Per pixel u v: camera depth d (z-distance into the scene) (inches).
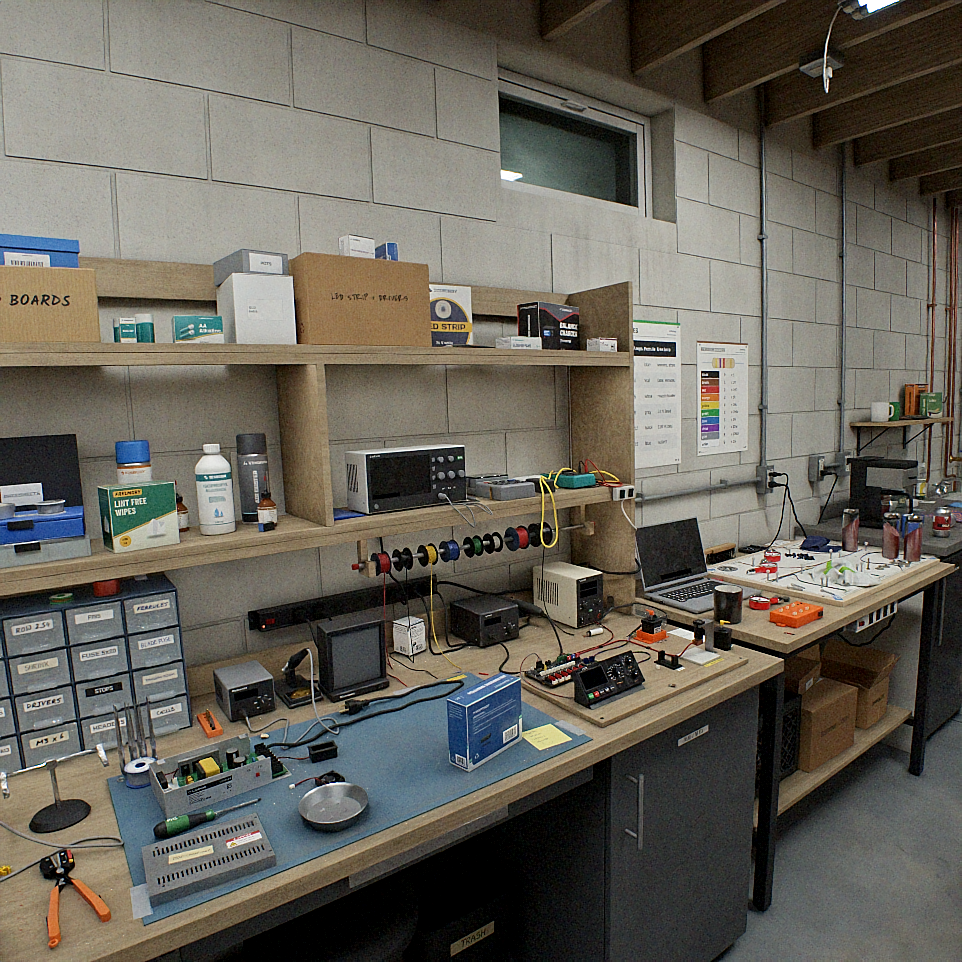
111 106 51.84
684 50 79.53
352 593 67.22
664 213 94.24
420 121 68.24
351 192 64.58
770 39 84.92
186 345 47.10
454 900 68.69
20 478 47.63
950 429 155.66
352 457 60.70
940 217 146.85
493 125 73.55
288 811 41.06
